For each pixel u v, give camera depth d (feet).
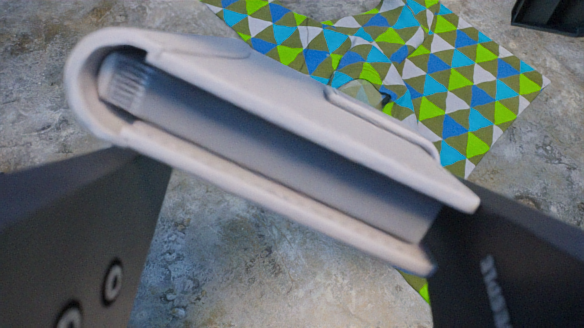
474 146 1.586
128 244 0.243
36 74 1.506
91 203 0.185
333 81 1.564
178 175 1.383
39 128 1.403
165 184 0.314
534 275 0.180
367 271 1.306
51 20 1.636
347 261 1.313
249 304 1.214
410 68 1.742
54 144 1.382
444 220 0.277
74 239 0.173
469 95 1.710
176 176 1.381
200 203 1.346
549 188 1.545
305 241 1.328
